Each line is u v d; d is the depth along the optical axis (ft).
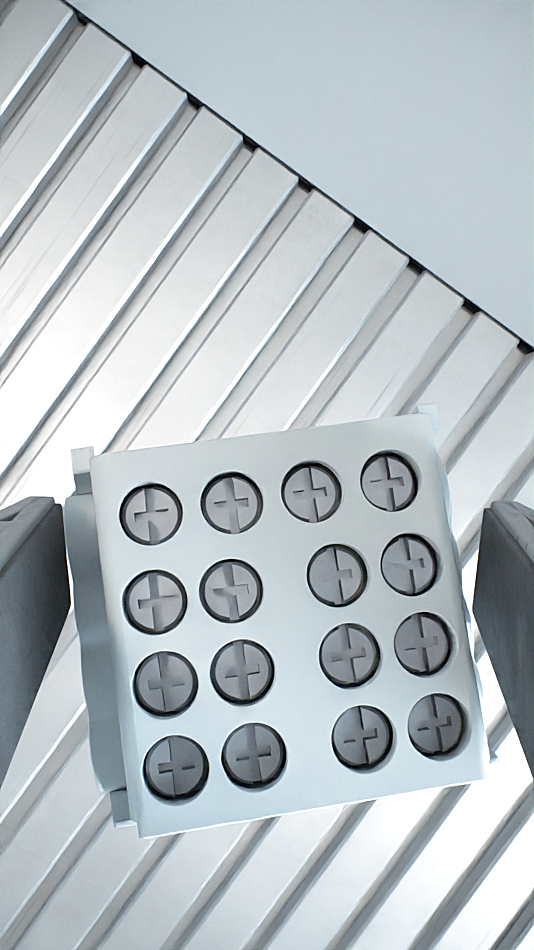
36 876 1.261
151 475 0.332
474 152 0.841
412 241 1.180
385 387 1.247
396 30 0.738
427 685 0.327
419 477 0.344
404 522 0.336
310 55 0.884
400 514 0.337
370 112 0.911
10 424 1.242
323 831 1.265
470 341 1.246
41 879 1.264
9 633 0.312
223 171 1.265
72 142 1.251
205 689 0.321
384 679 0.326
